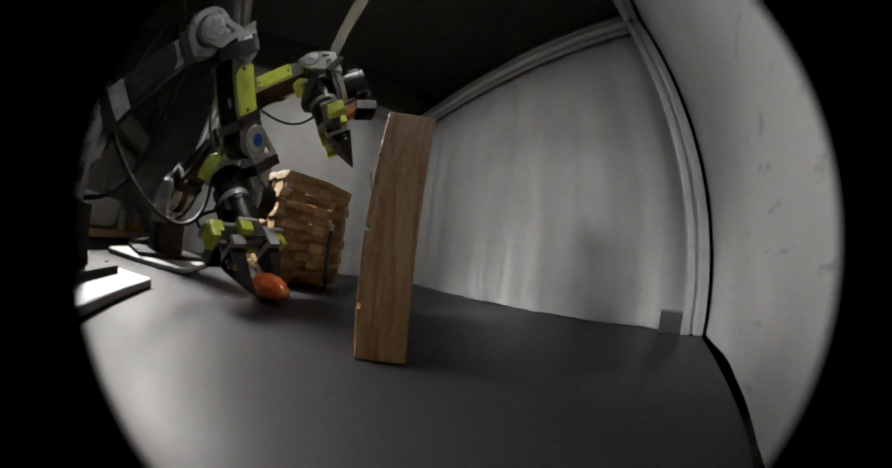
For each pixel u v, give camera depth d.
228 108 0.198
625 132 0.383
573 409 0.107
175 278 0.169
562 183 0.493
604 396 0.117
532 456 0.070
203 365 0.068
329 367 0.132
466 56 1.542
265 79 0.291
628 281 0.358
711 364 0.115
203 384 0.055
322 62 0.330
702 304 0.214
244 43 0.150
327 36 1.236
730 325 0.125
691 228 0.245
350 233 0.860
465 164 0.750
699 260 0.234
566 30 1.098
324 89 0.346
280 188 0.355
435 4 1.045
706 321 0.216
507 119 0.645
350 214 0.860
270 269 0.273
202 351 0.079
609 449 0.065
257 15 0.766
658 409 0.084
